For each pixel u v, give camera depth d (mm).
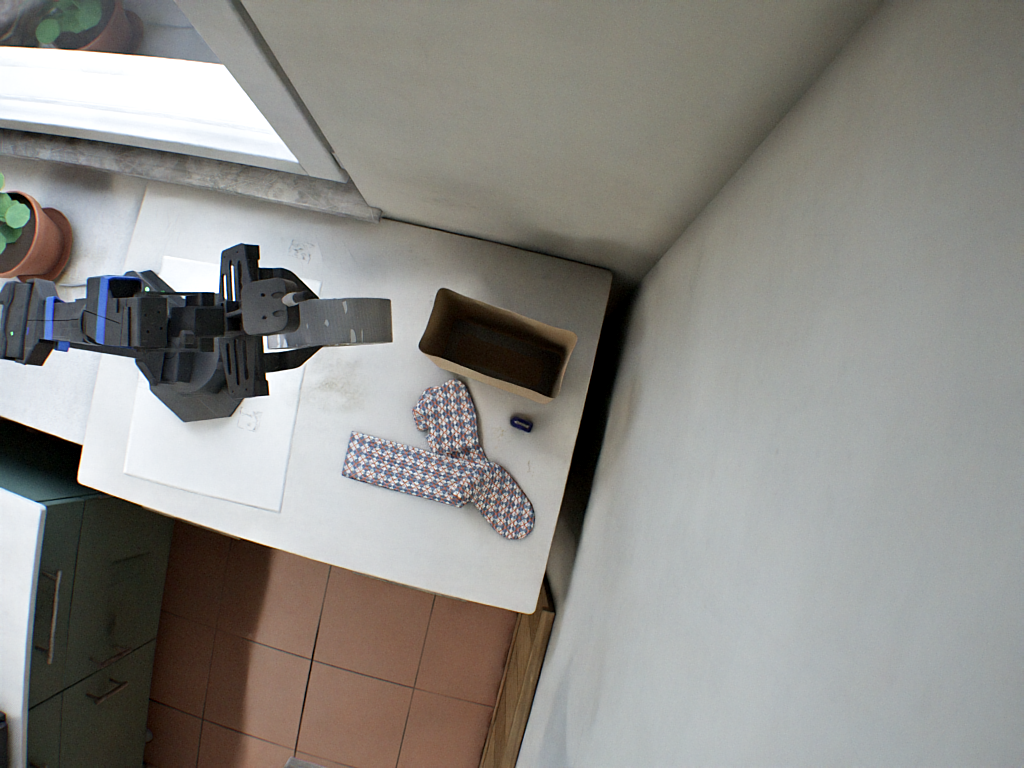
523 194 977
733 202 710
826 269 425
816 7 415
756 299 566
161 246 1274
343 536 1241
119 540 1650
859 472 326
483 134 795
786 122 567
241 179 1229
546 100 672
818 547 350
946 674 212
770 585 400
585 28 526
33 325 795
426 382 1257
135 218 1319
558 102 671
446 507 1244
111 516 1591
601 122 692
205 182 1229
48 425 1293
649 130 682
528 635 1675
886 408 313
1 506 1243
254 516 1243
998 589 199
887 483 296
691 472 649
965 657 205
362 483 1246
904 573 262
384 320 874
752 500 470
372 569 1237
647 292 1189
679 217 912
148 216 1278
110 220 1319
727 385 598
